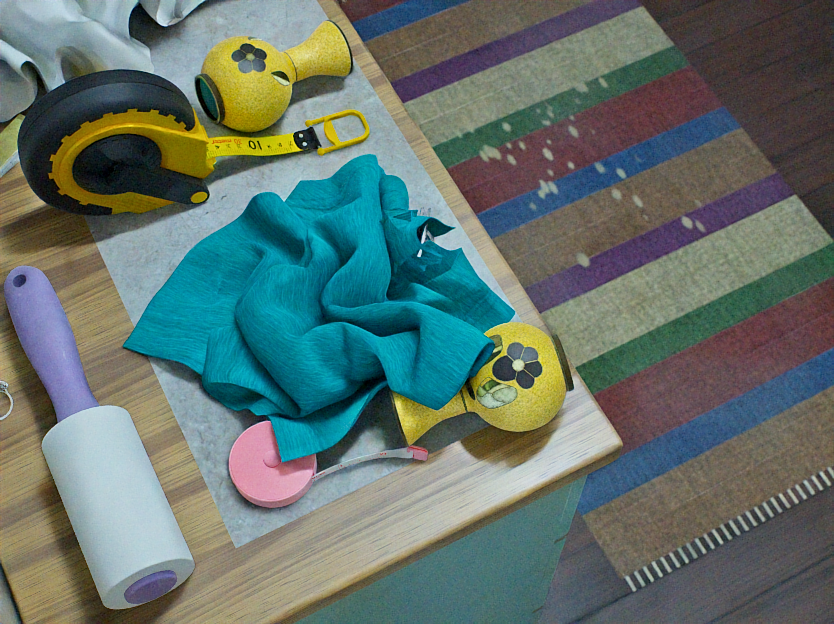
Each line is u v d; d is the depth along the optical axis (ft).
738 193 6.215
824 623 5.152
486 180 6.261
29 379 2.379
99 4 2.678
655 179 6.258
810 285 5.946
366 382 2.358
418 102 6.507
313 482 2.271
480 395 2.199
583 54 6.670
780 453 5.514
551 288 5.941
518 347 2.178
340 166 2.626
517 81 6.577
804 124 6.457
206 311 2.397
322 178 2.610
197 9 2.849
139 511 2.077
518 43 6.709
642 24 6.777
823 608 5.184
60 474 2.134
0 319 2.445
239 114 2.539
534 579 3.042
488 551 2.596
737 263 6.009
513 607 3.197
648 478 5.455
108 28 2.729
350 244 2.306
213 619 2.147
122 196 2.497
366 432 2.320
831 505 5.412
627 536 5.323
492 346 2.173
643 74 6.600
